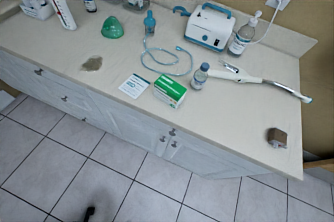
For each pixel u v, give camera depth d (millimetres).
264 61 705
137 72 573
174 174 1266
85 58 572
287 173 464
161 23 738
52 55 558
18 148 1201
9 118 1301
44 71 664
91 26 661
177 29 732
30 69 719
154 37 682
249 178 1332
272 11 659
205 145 617
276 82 618
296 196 1312
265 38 740
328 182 1395
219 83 602
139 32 684
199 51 677
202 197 1212
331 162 1149
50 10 650
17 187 1081
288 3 616
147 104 513
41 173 1142
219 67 645
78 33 630
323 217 1260
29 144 1225
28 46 563
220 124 514
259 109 567
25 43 568
